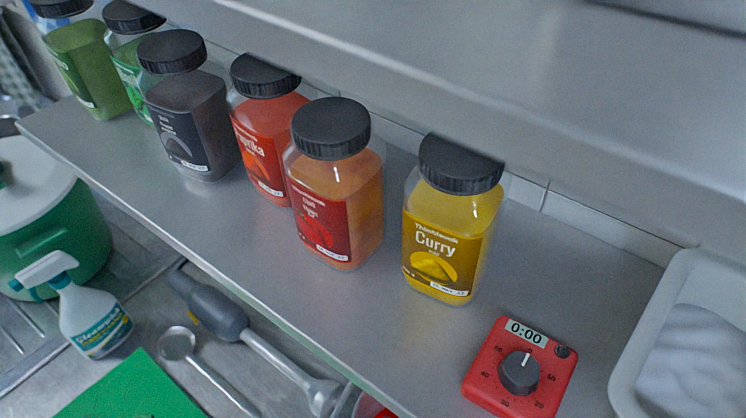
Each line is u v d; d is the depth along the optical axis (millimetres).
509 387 394
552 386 400
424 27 200
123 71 608
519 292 488
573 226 548
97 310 932
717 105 159
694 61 177
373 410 813
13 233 930
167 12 261
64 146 666
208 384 952
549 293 486
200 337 1021
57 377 971
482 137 177
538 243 530
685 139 148
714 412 353
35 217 939
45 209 949
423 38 194
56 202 966
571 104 162
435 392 422
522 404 391
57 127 696
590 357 440
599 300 479
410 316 473
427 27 200
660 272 500
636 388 369
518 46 188
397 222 556
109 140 673
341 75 205
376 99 200
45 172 986
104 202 1307
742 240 141
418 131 611
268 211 573
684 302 414
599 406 410
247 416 908
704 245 149
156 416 897
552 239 533
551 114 158
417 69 179
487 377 407
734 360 377
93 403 917
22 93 1489
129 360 974
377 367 438
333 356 447
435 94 179
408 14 209
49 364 990
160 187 606
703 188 138
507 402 392
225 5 225
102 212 1282
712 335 390
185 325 1042
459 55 185
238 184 606
